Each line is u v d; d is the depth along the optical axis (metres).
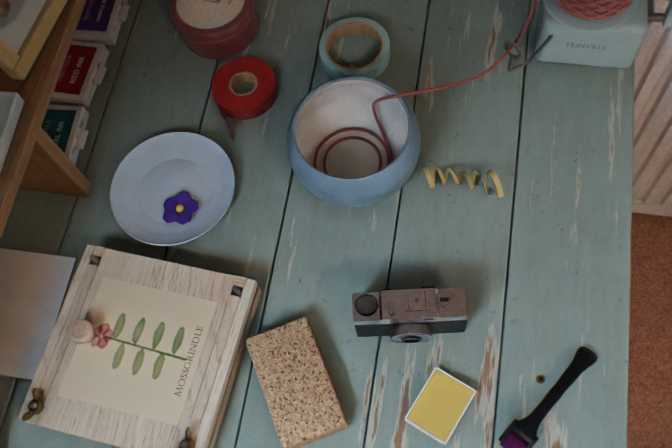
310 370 0.733
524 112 0.858
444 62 0.894
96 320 0.765
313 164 0.829
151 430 0.717
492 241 0.801
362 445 0.731
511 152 0.840
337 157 0.846
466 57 0.894
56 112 0.893
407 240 0.810
